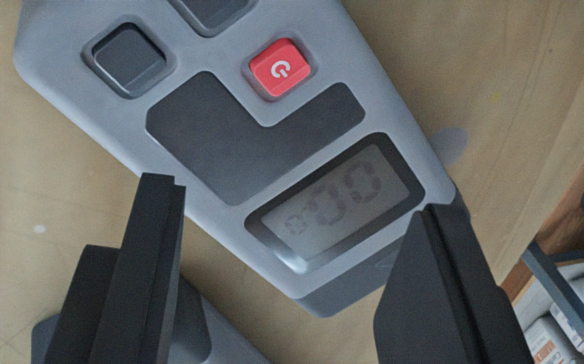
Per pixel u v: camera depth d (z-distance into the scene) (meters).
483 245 0.197
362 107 0.115
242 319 0.191
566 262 1.719
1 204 0.144
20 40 0.096
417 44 0.141
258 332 0.197
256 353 0.196
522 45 0.148
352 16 0.133
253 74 0.106
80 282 0.077
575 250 1.900
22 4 0.110
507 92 0.157
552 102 0.163
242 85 0.106
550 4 0.143
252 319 0.192
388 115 0.117
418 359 0.076
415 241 0.085
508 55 0.149
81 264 0.080
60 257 0.158
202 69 0.103
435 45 0.142
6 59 0.122
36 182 0.142
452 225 0.080
